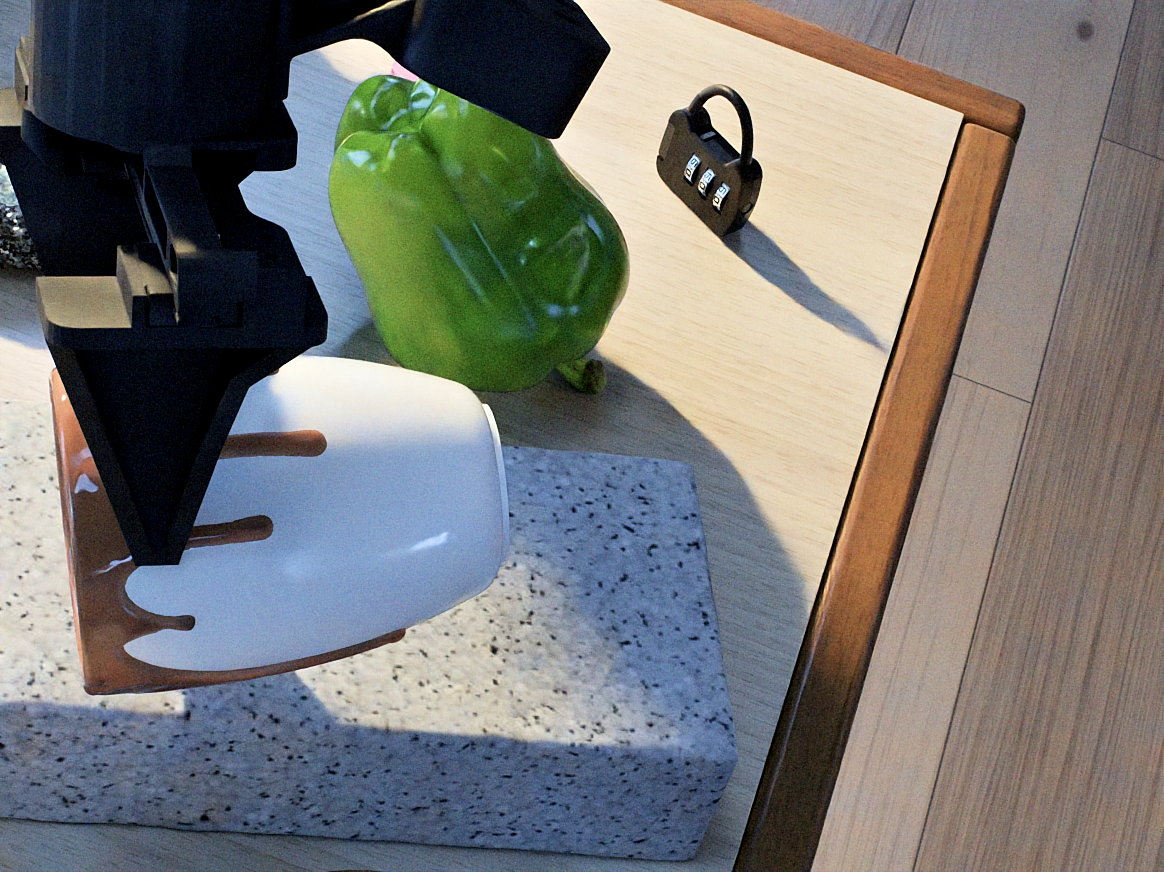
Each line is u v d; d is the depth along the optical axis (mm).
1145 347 2302
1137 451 2229
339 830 922
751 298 1116
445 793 913
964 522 2145
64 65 752
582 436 1054
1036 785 2009
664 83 1181
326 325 732
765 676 1005
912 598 2089
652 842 940
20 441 929
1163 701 2081
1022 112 1221
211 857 912
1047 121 2445
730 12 1217
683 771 916
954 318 1134
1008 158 1201
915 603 2086
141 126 751
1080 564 2145
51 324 717
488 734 899
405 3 769
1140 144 2453
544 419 1055
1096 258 2353
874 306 1128
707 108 1177
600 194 1133
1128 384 2272
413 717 897
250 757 893
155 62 745
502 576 938
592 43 775
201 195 738
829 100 1197
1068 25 2530
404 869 925
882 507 1065
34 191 831
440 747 897
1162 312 2331
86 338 716
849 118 1193
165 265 725
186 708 880
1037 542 2149
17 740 877
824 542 1048
